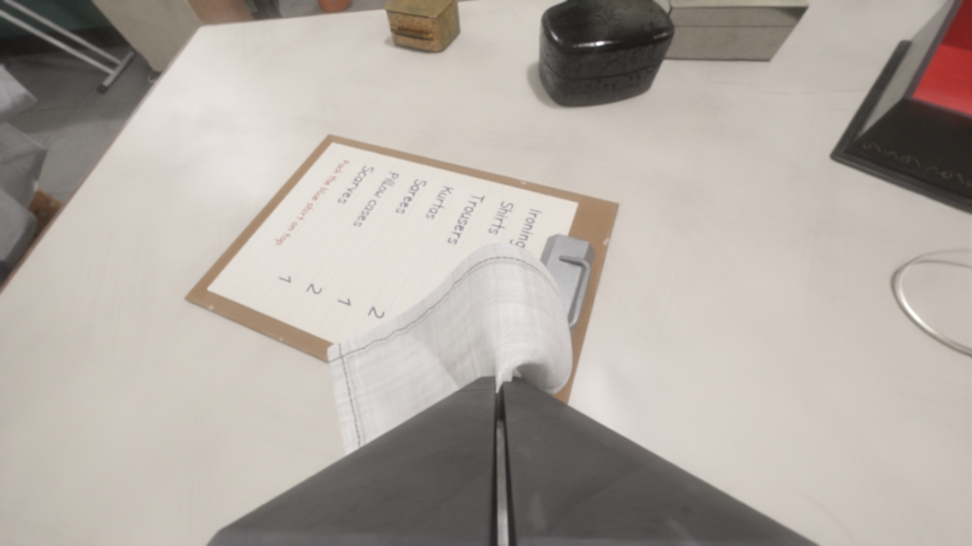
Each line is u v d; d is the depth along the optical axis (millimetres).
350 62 360
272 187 274
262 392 192
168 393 196
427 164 270
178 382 199
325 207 253
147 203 275
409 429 60
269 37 400
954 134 203
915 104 206
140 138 320
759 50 302
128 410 193
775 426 166
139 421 189
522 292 133
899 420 163
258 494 167
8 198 384
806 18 339
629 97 296
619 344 191
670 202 238
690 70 311
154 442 183
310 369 197
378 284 217
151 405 193
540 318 127
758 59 309
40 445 187
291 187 268
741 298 199
